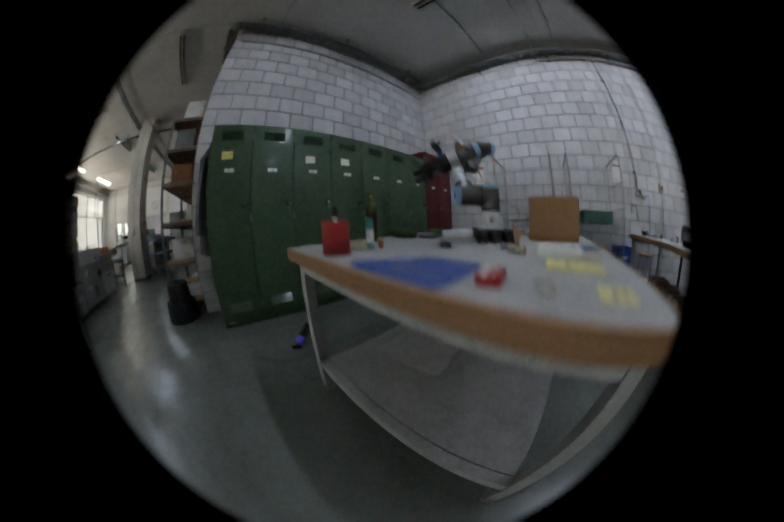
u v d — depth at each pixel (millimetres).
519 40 1290
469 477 196
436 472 316
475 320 194
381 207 2325
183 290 1205
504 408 410
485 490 162
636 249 916
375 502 198
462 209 3312
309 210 1740
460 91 2805
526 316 149
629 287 107
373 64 2554
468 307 201
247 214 1360
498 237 649
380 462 392
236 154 1219
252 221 1395
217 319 1378
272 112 1752
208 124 1261
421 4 1104
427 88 3261
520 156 2335
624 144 782
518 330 154
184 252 1538
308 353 1119
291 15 1115
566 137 1641
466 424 395
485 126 2659
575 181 1712
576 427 81
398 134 3161
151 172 3801
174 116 2064
